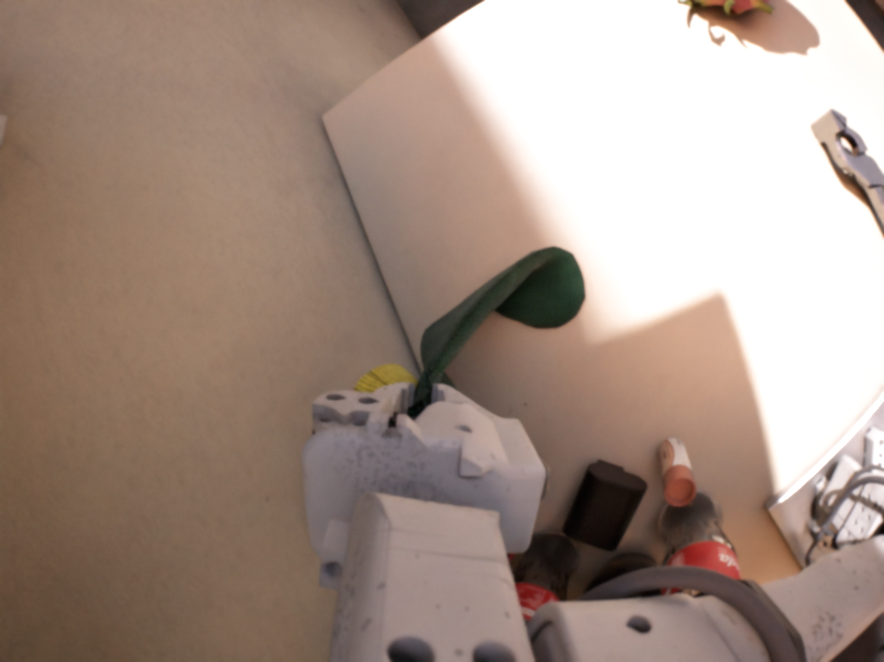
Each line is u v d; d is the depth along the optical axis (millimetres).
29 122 114
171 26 224
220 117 252
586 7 245
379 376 208
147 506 130
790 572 207
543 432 303
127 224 166
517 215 296
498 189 300
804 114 180
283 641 150
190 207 207
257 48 326
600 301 275
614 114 253
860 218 170
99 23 157
